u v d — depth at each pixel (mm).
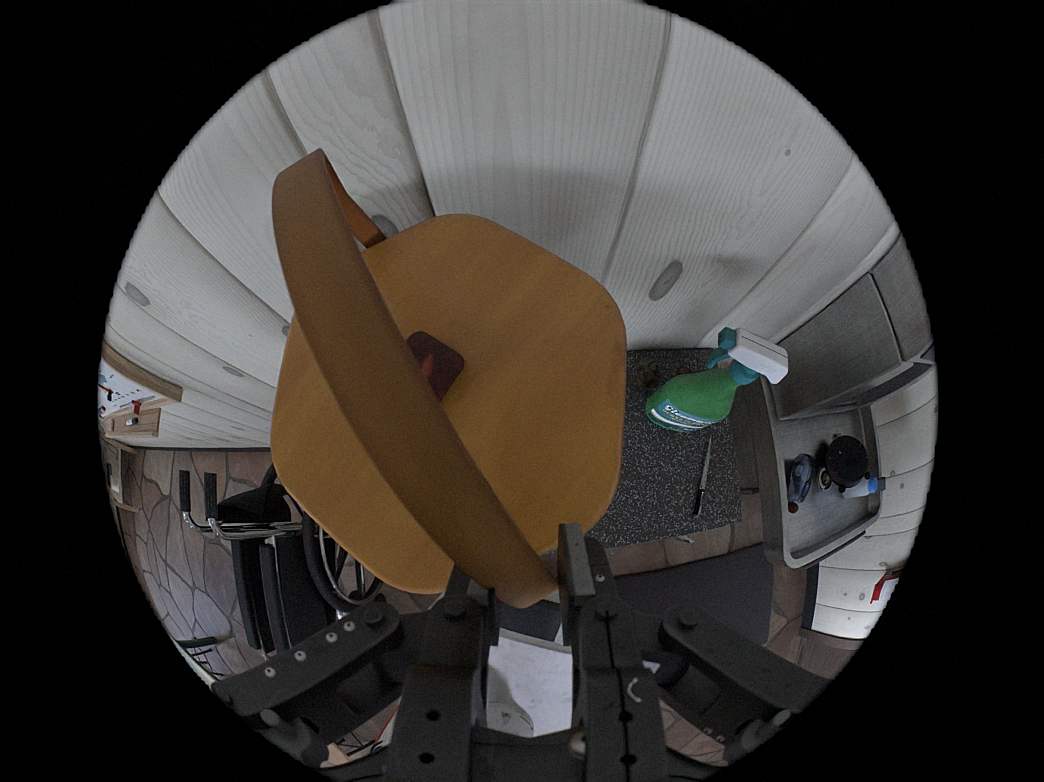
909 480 548
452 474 60
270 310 345
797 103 91
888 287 224
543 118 169
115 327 210
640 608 1195
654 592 1209
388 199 227
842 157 116
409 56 110
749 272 332
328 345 52
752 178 196
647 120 167
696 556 1248
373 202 226
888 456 719
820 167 150
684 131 168
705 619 57
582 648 55
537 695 495
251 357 454
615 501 494
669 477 500
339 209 54
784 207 218
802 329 455
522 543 71
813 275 315
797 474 547
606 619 62
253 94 84
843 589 841
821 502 545
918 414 519
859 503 531
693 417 430
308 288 51
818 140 119
